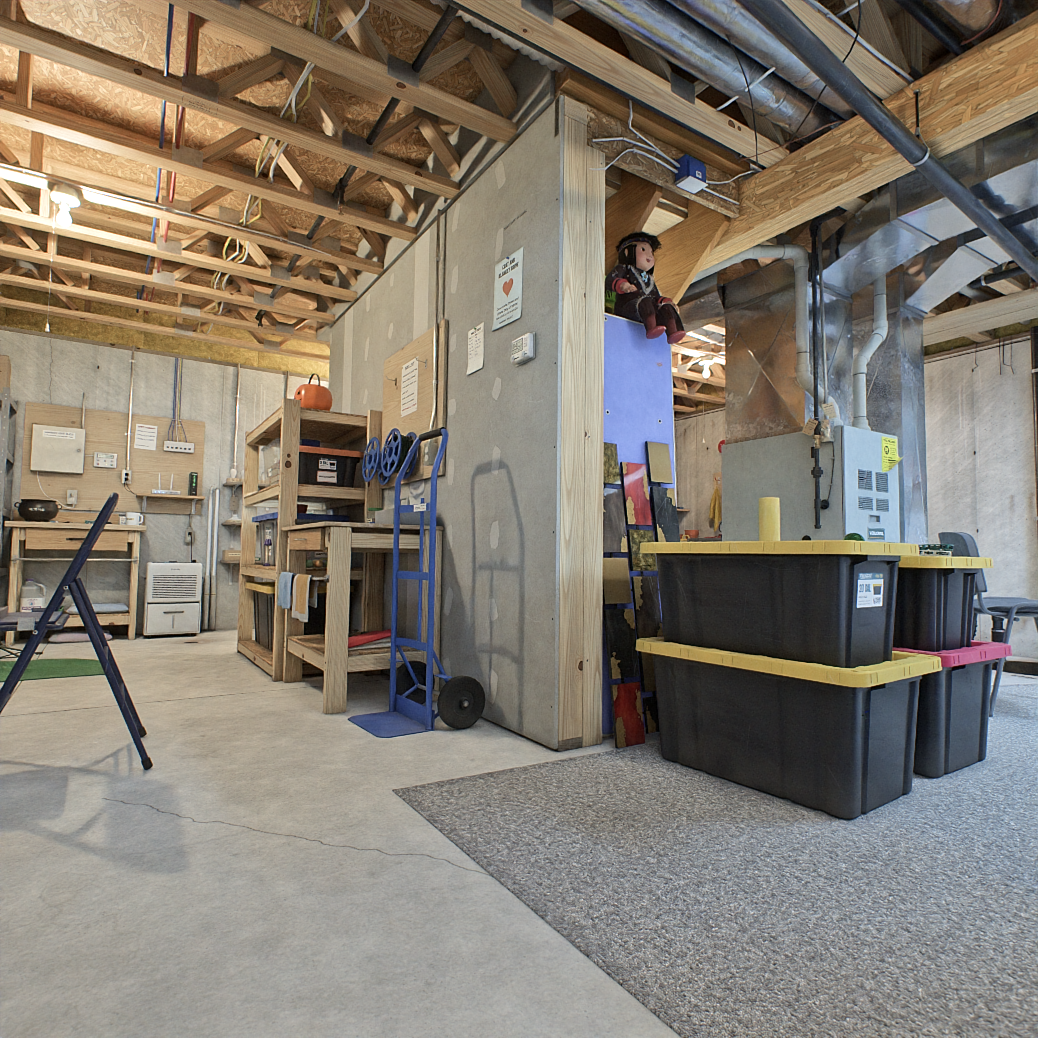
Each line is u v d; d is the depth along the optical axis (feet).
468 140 9.451
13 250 11.817
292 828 5.064
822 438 10.327
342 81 8.841
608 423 8.226
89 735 7.540
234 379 18.455
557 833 5.039
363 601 11.773
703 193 8.911
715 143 8.515
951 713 6.546
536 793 5.885
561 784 6.127
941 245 10.287
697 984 3.273
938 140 7.143
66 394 16.287
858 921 3.865
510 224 8.434
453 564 9.401
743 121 9.152
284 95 9.301
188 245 11.986
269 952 3.487
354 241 13.610
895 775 5.797
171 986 3.203
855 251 9.968
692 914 3.917
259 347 17.130
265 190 9.684
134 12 7.904
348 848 4.733
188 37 7.093
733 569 6.302
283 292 14.411
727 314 12.361
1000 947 3.623
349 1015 3.019
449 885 4.222
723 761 6.297
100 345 16.761
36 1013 3.004
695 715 6.593
